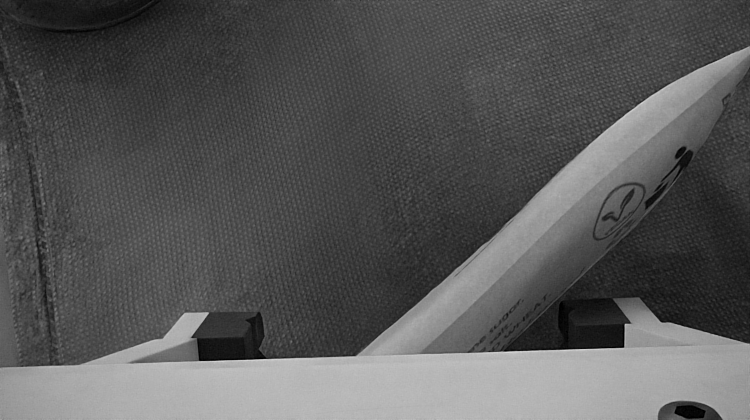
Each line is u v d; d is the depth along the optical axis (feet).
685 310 0.646
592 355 0.336
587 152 0.485
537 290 0.475
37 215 0.660
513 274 0.455
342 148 0.677
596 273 0.653
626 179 0.472
